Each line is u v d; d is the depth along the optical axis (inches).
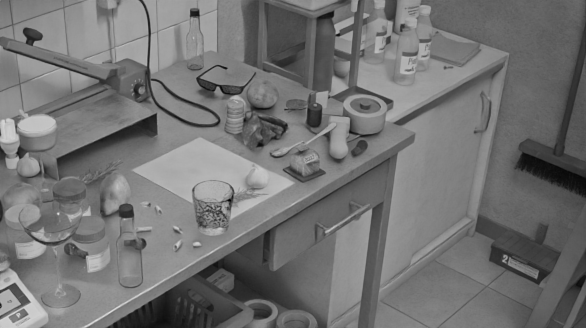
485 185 131.78
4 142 78.97
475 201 131.54
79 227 66.11
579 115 115.97
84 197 70.66
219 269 123.44
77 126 82.23
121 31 92.01
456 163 123.54
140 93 89.30
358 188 85.57
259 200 76.67
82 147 83.97
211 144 84.24
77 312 65.09
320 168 81.04
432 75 111.58
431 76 111.35
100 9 88.74
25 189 73.41
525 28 115.90
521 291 124.83
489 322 119.57
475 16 120.38
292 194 77.59
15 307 62.52
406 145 86.26
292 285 114.47
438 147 117.45
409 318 120.23
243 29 105.41
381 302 122.87
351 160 82.20
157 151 83.36
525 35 116.36
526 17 115.08
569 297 123.80
